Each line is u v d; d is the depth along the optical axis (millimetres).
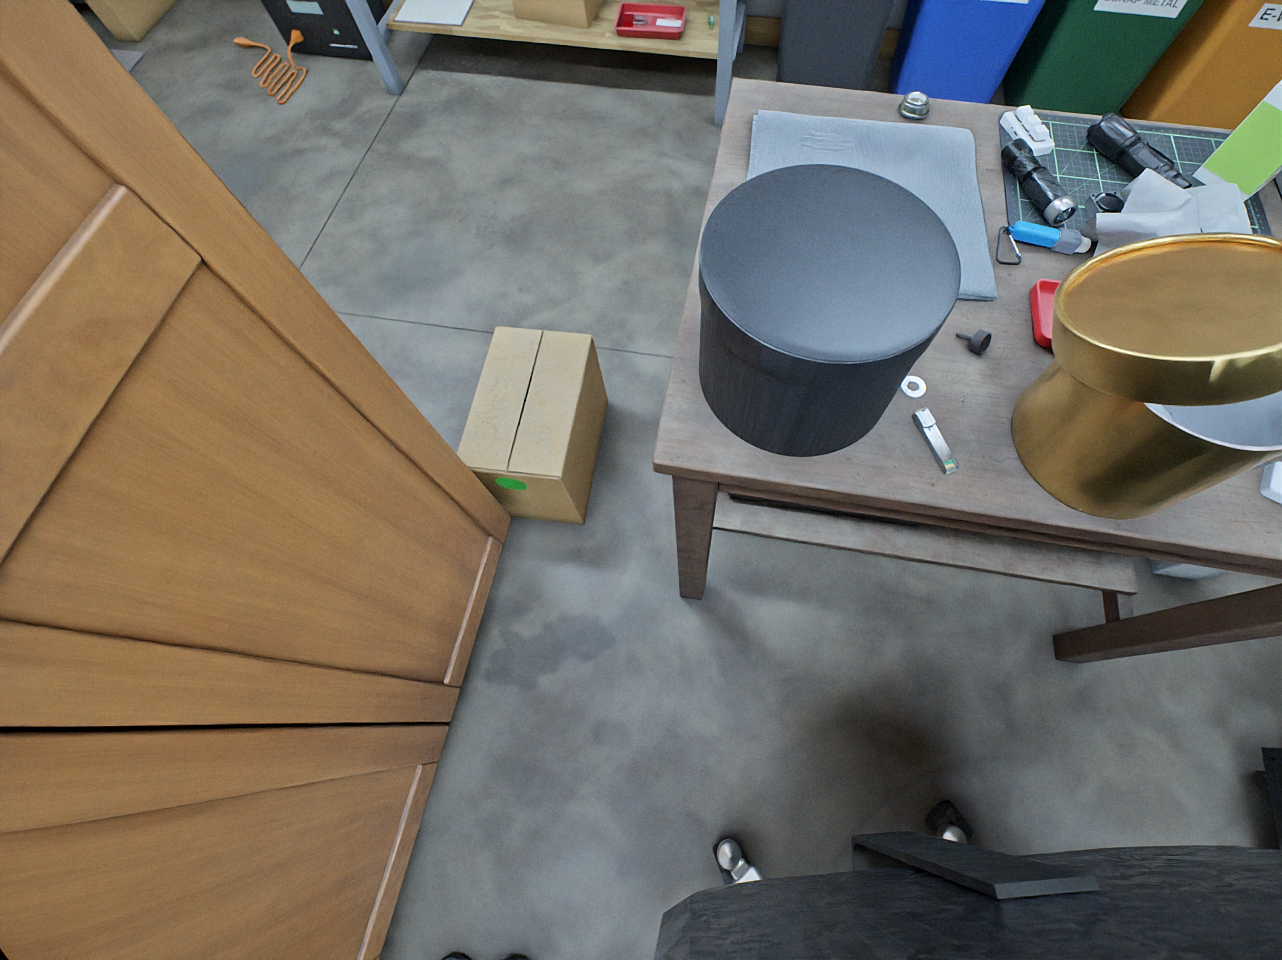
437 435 843
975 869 455
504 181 1759
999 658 1178
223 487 500
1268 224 677
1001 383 592
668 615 1221
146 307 404
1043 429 515
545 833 1059
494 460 1071
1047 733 1120
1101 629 1051
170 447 446
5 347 329
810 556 1270
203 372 464
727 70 1687
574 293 1576
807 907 423
